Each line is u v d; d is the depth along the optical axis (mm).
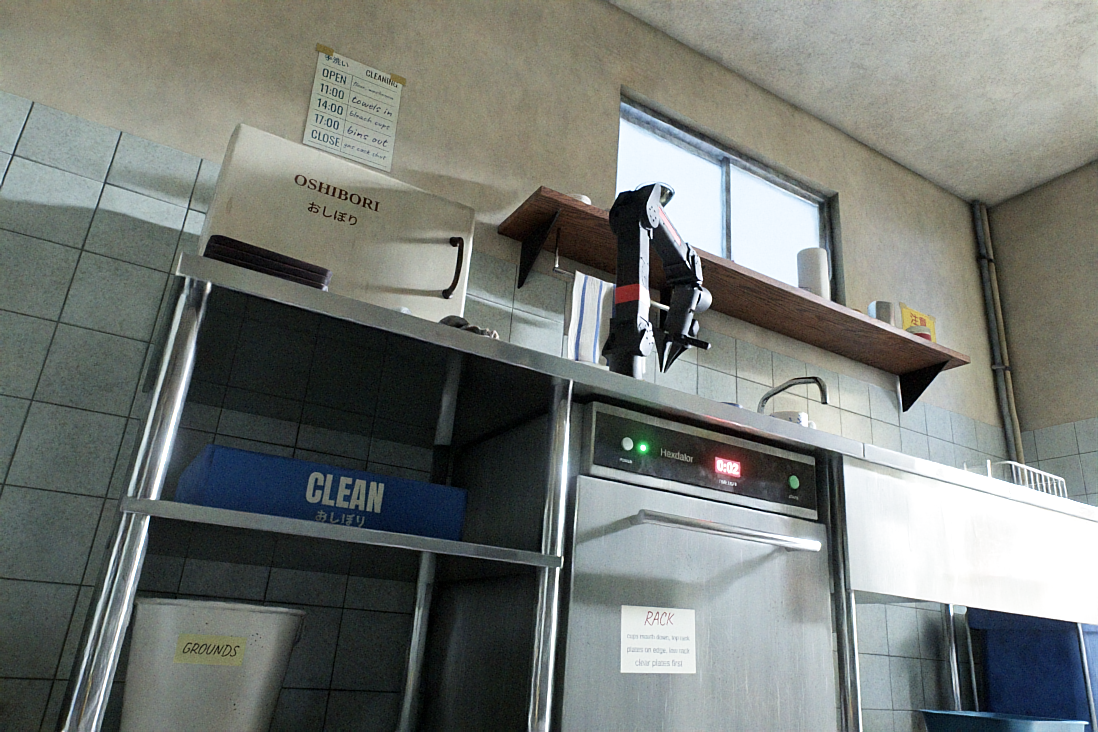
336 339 1142
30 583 1300
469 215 1492
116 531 893
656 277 2184
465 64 2113
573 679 1149
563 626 1182
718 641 1310
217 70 1729
